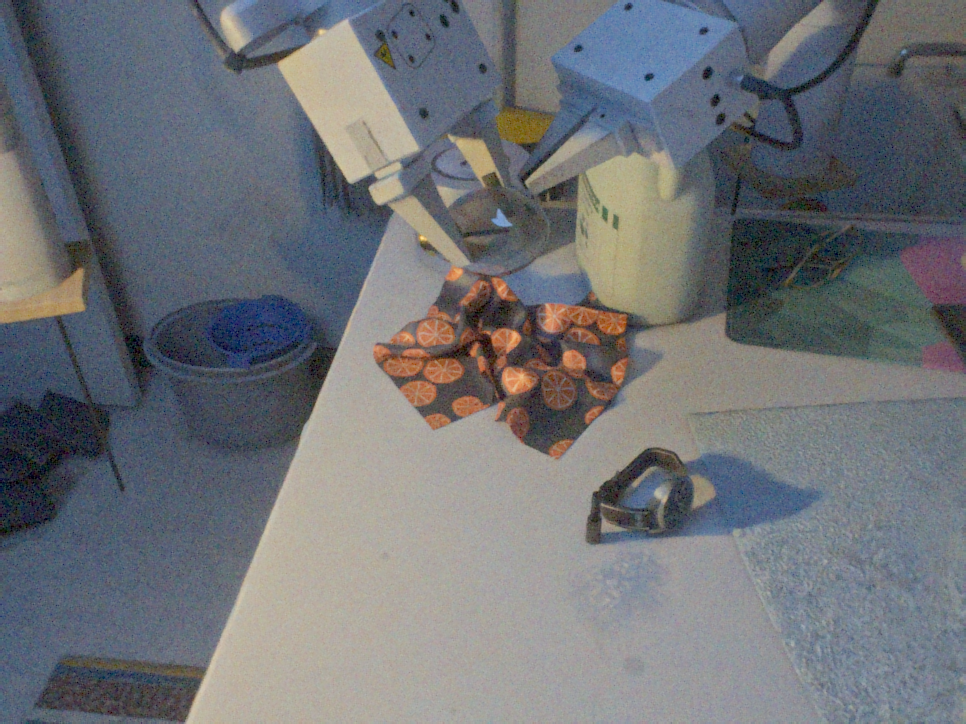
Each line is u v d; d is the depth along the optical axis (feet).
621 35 1.987
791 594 2.020
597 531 2.123
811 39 3.176
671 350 2.742
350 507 2.259
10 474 6.535
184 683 5.503
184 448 7.135
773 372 2.653
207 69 6.201
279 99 6.272
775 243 3.197
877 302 2.905
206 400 6.771
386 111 1.617
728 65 1.868
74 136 6.648
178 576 6.154
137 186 6.846
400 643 1.949
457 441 2.441
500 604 2.025
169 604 5.976
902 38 5.552
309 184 6.657
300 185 6.671
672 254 2.657
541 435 2.449
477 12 5.747
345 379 2.654
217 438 7.052
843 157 5.847
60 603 5.999
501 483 2.316
